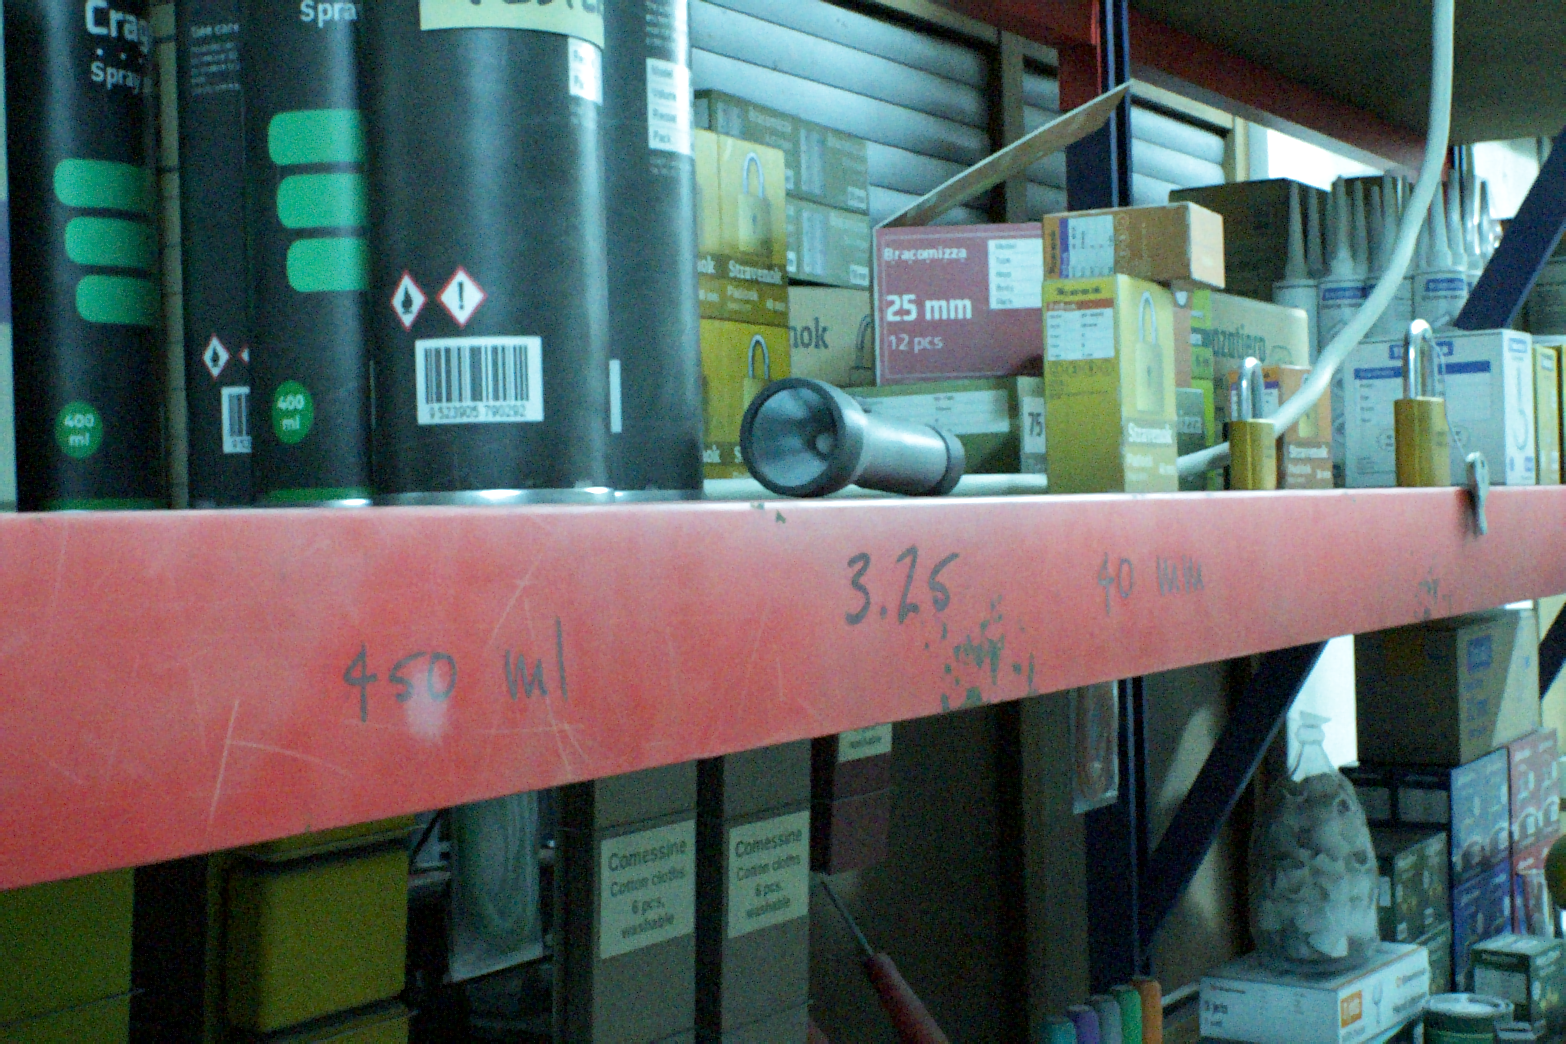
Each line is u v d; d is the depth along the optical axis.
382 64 0.563
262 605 0.448
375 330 0.570
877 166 2.294
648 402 0.649
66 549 0.407
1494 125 2.942
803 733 0.620
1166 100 2.911
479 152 0.553
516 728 0.514
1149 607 0.826
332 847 1.145
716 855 1.458
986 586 0.715
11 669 0.396
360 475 0.653
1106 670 0.792
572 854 1.347
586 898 1.344
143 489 0.741
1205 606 0.872
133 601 0.420
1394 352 1.373
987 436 1.020
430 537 0.491
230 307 0.716
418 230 0.556
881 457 0.697
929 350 1.062
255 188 0.663
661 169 0.653
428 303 0.555
